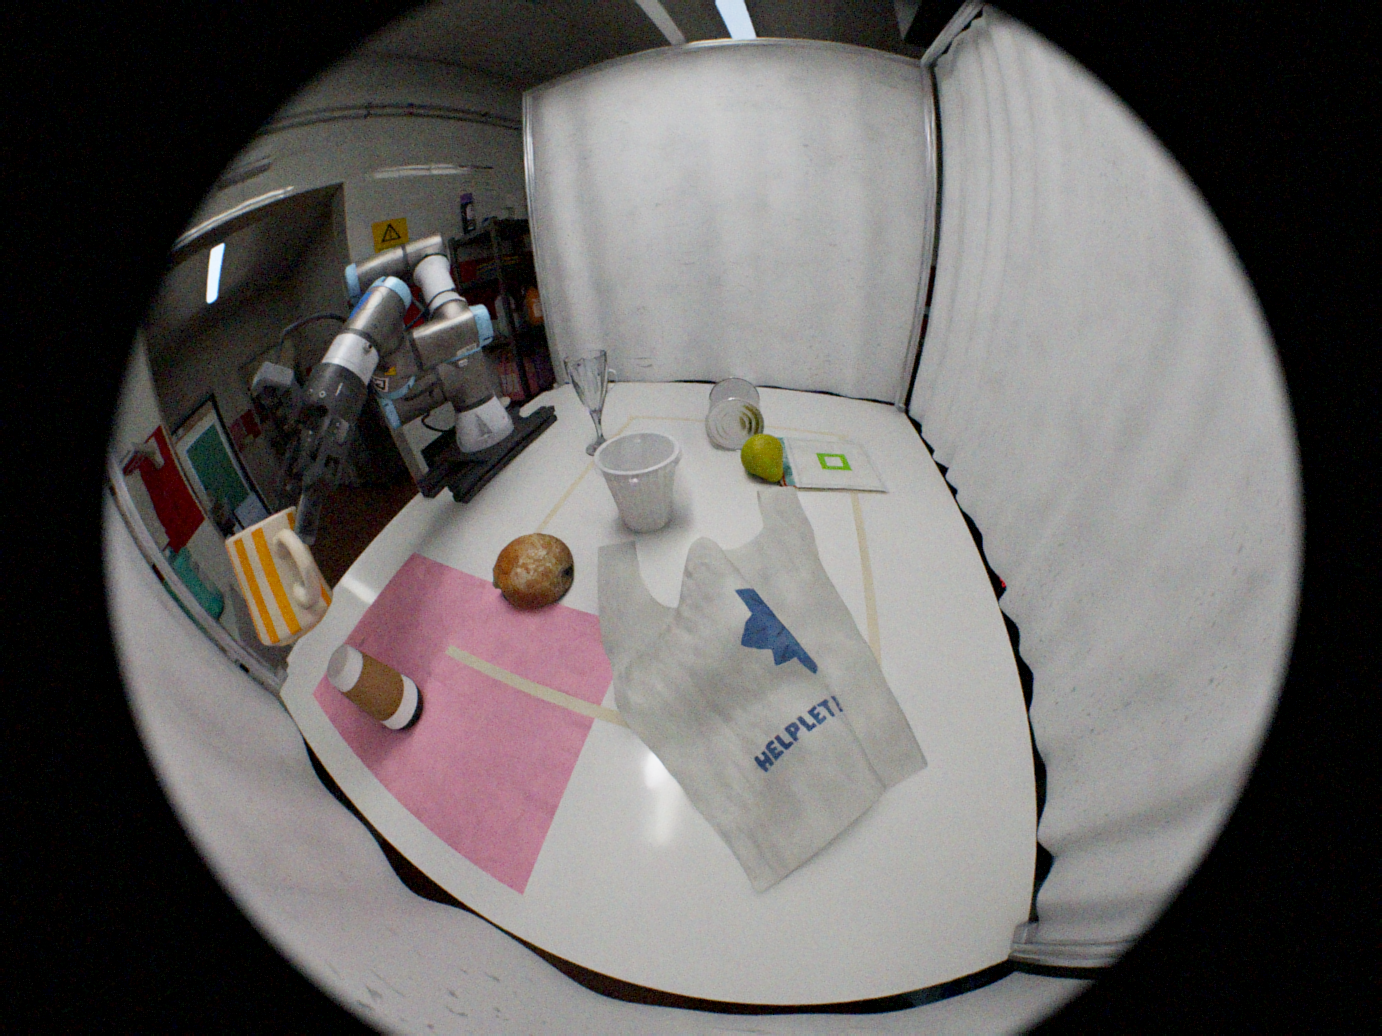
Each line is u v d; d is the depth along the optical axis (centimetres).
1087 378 18.4
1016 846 12.9
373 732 22.3
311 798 10.4
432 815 17.8
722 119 38.9
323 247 107.7
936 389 58.4
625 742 26.0
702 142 44.4
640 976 9.8
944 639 31.4
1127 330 11.0
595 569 41.1
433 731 24.3
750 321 74.9
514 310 136.2
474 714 26.5
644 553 42.9
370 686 19.9
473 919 10.7
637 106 37.5
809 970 9.7
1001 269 30.1
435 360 32.5
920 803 19.5
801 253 60.7
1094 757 11.9
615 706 28.5
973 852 14.3
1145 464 12.4
